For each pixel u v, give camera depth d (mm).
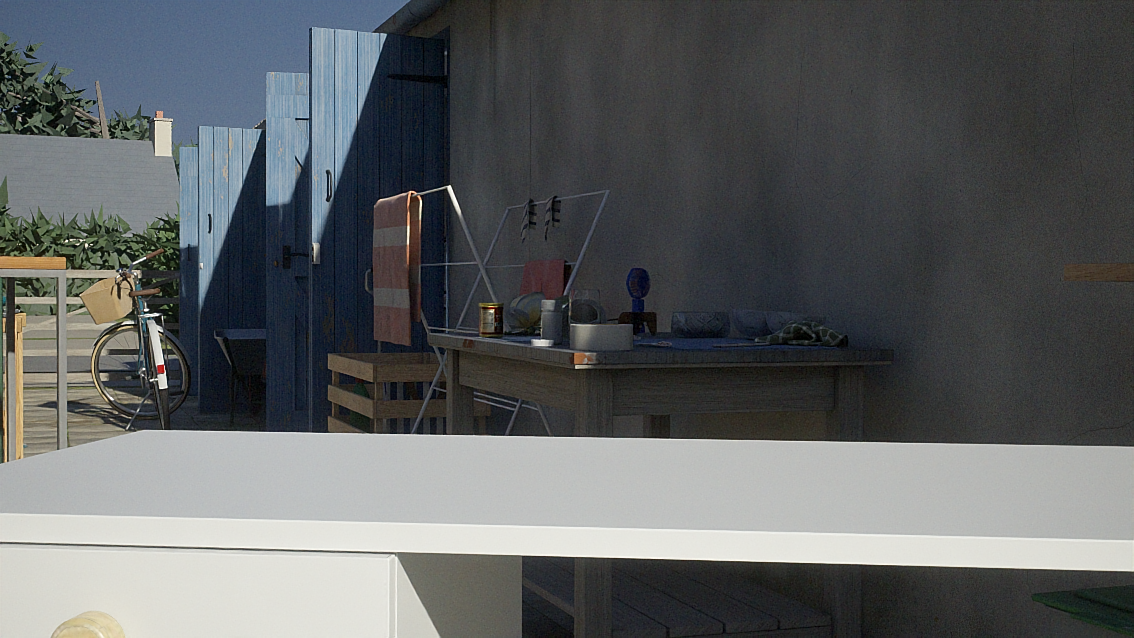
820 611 3165
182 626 912
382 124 6636
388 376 5485
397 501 993
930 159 3031
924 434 3057
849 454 1290
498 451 1299
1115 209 2503
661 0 4371
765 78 3733
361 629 898
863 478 1127
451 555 1081
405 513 940
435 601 1026
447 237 6772
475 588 1180
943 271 2988
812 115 3503
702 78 4097
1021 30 2744
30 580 922
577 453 1287
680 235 4246
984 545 863
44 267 4376
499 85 5968
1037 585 2706
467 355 3827
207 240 10535
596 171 4903
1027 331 2731
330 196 6488
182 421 9974
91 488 1049
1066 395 2626
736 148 3894
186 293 12106
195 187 12092
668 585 3434
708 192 4062
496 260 6020
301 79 7870
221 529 916
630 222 4615
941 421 2998
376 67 6615
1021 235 2747
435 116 6759
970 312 2901
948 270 2972
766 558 878
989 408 2843
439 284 6791
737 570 3900
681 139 4236
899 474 1152
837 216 3393
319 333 6521
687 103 4195
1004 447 1354
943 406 2991
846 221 3354
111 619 912
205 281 10536
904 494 1040
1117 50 2496
